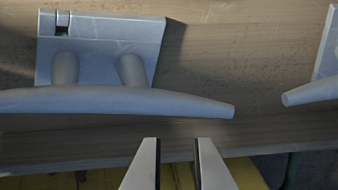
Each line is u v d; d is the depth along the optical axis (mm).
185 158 610
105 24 518
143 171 240
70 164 583
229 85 615
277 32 575
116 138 610
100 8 517
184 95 520
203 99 524
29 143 595
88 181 1614
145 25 527
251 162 1718
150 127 627
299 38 586
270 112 658
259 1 544
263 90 630
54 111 492
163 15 535
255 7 548
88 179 1620
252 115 656
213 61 587
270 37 578
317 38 590
